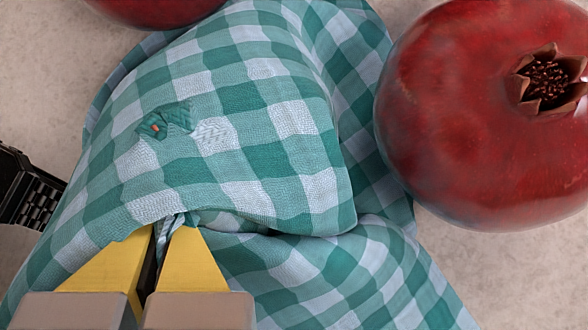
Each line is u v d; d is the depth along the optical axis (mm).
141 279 131
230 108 166
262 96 169
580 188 175
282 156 160
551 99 161
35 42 285
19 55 285
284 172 157
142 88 183
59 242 147
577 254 238
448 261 243
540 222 187
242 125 163
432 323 227
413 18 265
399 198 243
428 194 193
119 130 173
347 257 179
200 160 154
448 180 182
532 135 167
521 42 171
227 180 149
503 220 184
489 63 171
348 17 246
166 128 163
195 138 159
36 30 286
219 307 116
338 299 187
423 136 181
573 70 159
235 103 168
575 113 168
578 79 167
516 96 159
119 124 175
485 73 171
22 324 114
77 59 281
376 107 204
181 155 155
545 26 174
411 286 219
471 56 174
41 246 156
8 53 286
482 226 191
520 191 174
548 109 163
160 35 269
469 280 241
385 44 254
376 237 196
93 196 156
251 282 169
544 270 238
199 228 152
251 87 172
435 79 178
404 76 188
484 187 176
